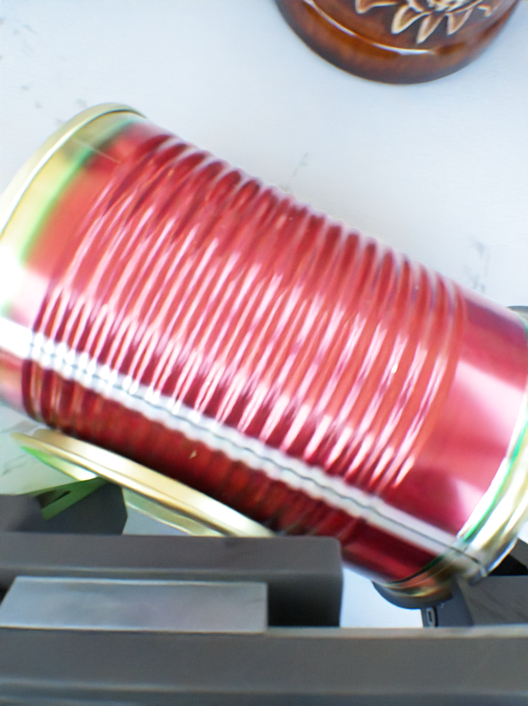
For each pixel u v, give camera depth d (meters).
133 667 0.057
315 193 0.172
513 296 0.179
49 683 0.055
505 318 0.105
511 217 0.178
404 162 0.174
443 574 0.098
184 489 0.094
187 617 0.065
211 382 0.087
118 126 0.096
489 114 0.176
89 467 0.091
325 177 0.172
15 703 0.056
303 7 0.154
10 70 0.162
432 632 0.068
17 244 0.083
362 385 0.088
